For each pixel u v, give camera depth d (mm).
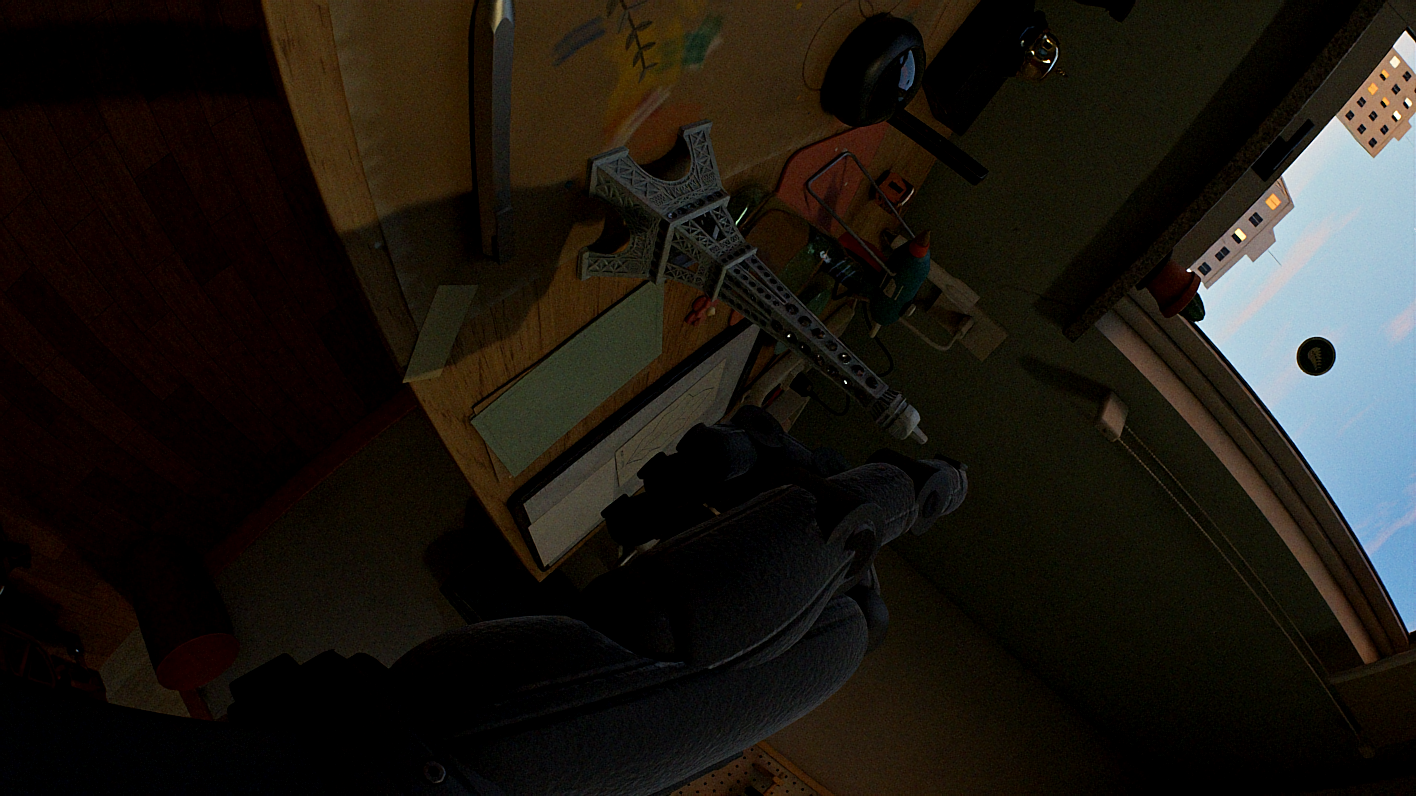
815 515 110
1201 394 673
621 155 221
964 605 1310
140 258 440
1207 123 428
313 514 1011
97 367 431
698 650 84
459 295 206
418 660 67
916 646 1259
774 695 91
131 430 542
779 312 237
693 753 78
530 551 497
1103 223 589
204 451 736
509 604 999
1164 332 687
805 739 1087
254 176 561
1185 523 728
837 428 1226
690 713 78
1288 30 302
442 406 247
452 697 60
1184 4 367
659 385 469
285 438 944
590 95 185
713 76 232
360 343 1005
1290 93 324
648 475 150
